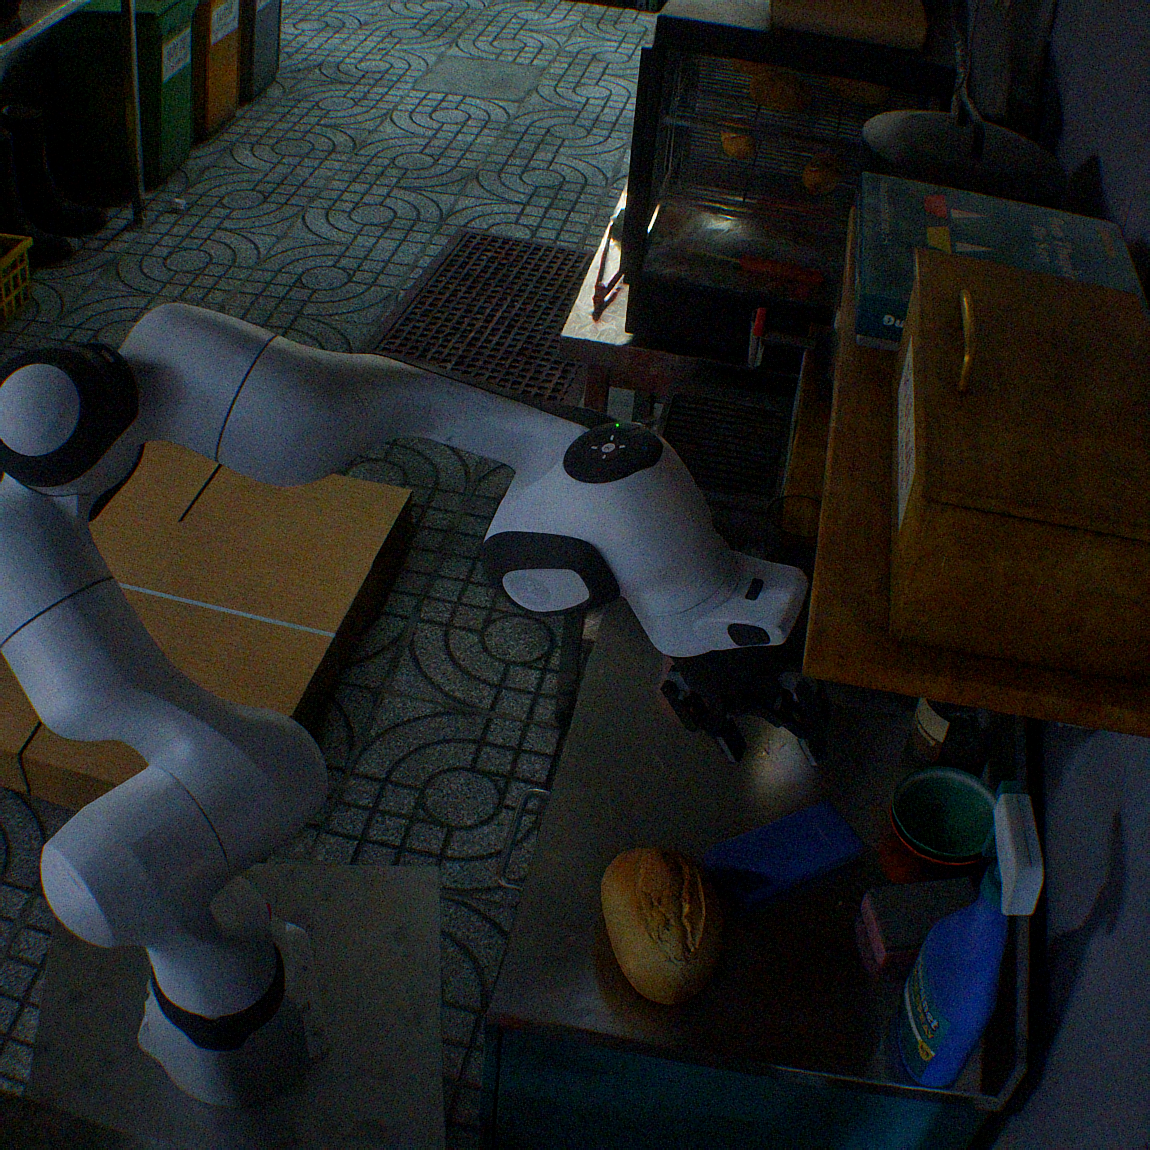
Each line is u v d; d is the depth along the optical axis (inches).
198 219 153.83
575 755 53.91
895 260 44.56
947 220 47.44
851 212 51.51
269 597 100.44
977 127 54.52
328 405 41.88
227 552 103.86
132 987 52.43
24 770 88.31
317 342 134.70
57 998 51.55
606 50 205.06
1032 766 54.56
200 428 41.71
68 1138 41.80
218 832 41.00
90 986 52.20
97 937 39.32
